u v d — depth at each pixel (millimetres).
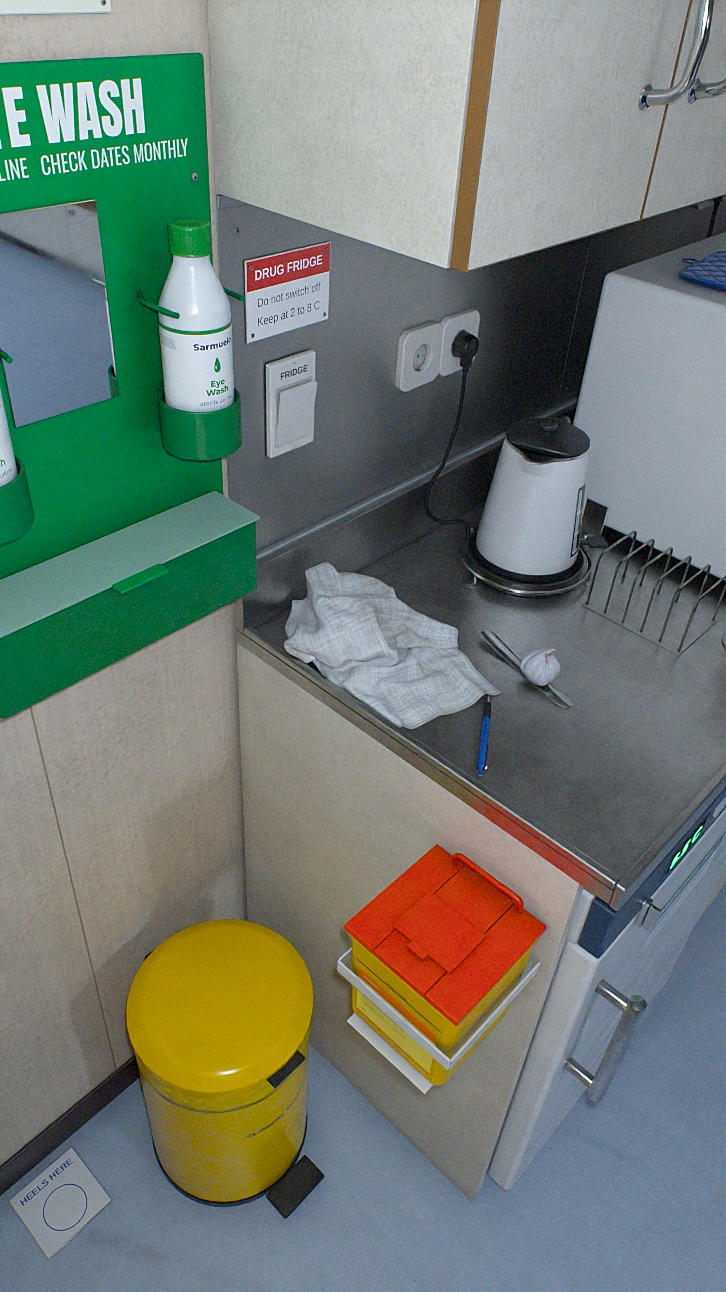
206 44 831
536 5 662
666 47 808
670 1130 1641
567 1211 1527
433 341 1264
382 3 694
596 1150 1606
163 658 1181
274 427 1111
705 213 1713
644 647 1272
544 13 672
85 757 1160
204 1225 1480
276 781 1361
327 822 1306
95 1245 1449
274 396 1086
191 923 1550
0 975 1239
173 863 1423
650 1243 1497
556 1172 1574
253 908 1634
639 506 1416
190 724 1289
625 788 1061
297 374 1097
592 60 739
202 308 859
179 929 1530
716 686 1215
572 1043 1213
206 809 1420
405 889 1071
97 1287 1406
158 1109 1351
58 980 1343
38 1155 1523
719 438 1279
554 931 1046
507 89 681
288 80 787
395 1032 1074
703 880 1441
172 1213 1491
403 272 1168
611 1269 1465
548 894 1024
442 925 1031
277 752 1319
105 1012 1481
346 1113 1631
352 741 1168
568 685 1199
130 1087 1644
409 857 1194
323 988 1572
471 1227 1500
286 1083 1336
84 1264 1428
